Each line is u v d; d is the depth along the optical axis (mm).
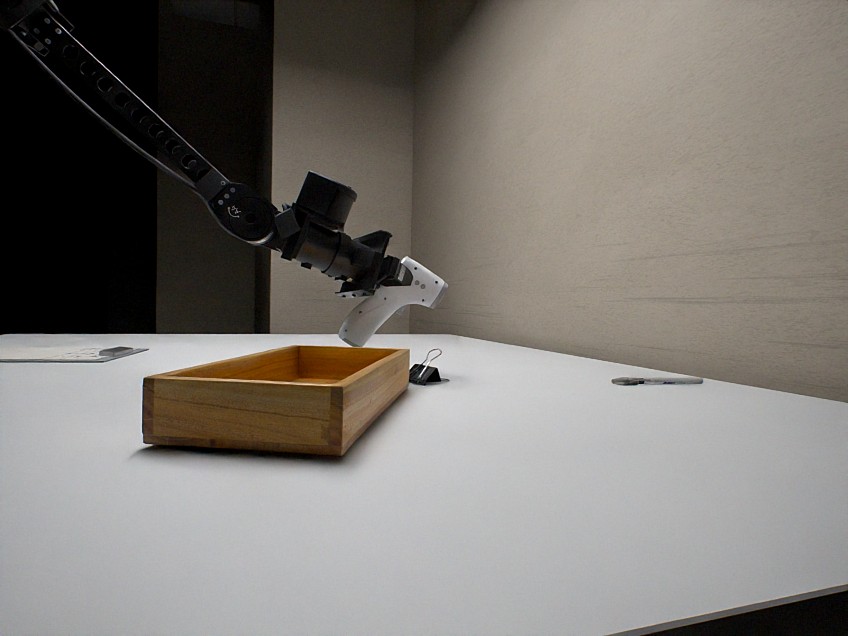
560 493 316
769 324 812
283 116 2298
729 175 881
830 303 729
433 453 394
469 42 1887
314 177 705
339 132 2377
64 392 608
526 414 540
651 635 185
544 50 1421
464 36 1929
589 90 1236
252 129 4289
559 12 1356
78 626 180
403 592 205
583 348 1247
